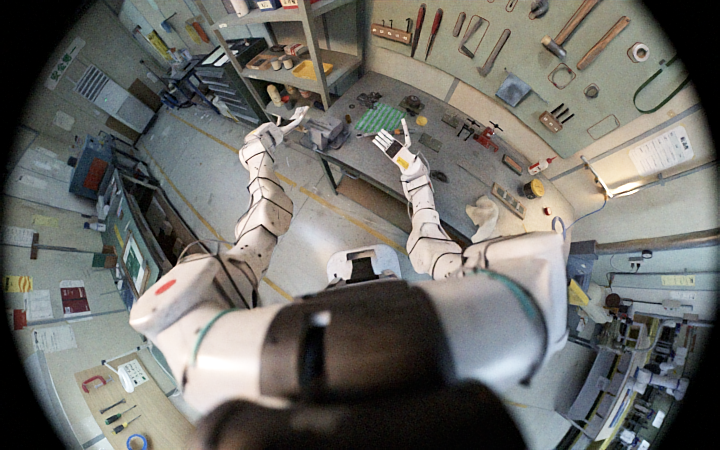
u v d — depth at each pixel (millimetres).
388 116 752
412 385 62
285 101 1040
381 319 88
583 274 672
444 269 316
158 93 1669
